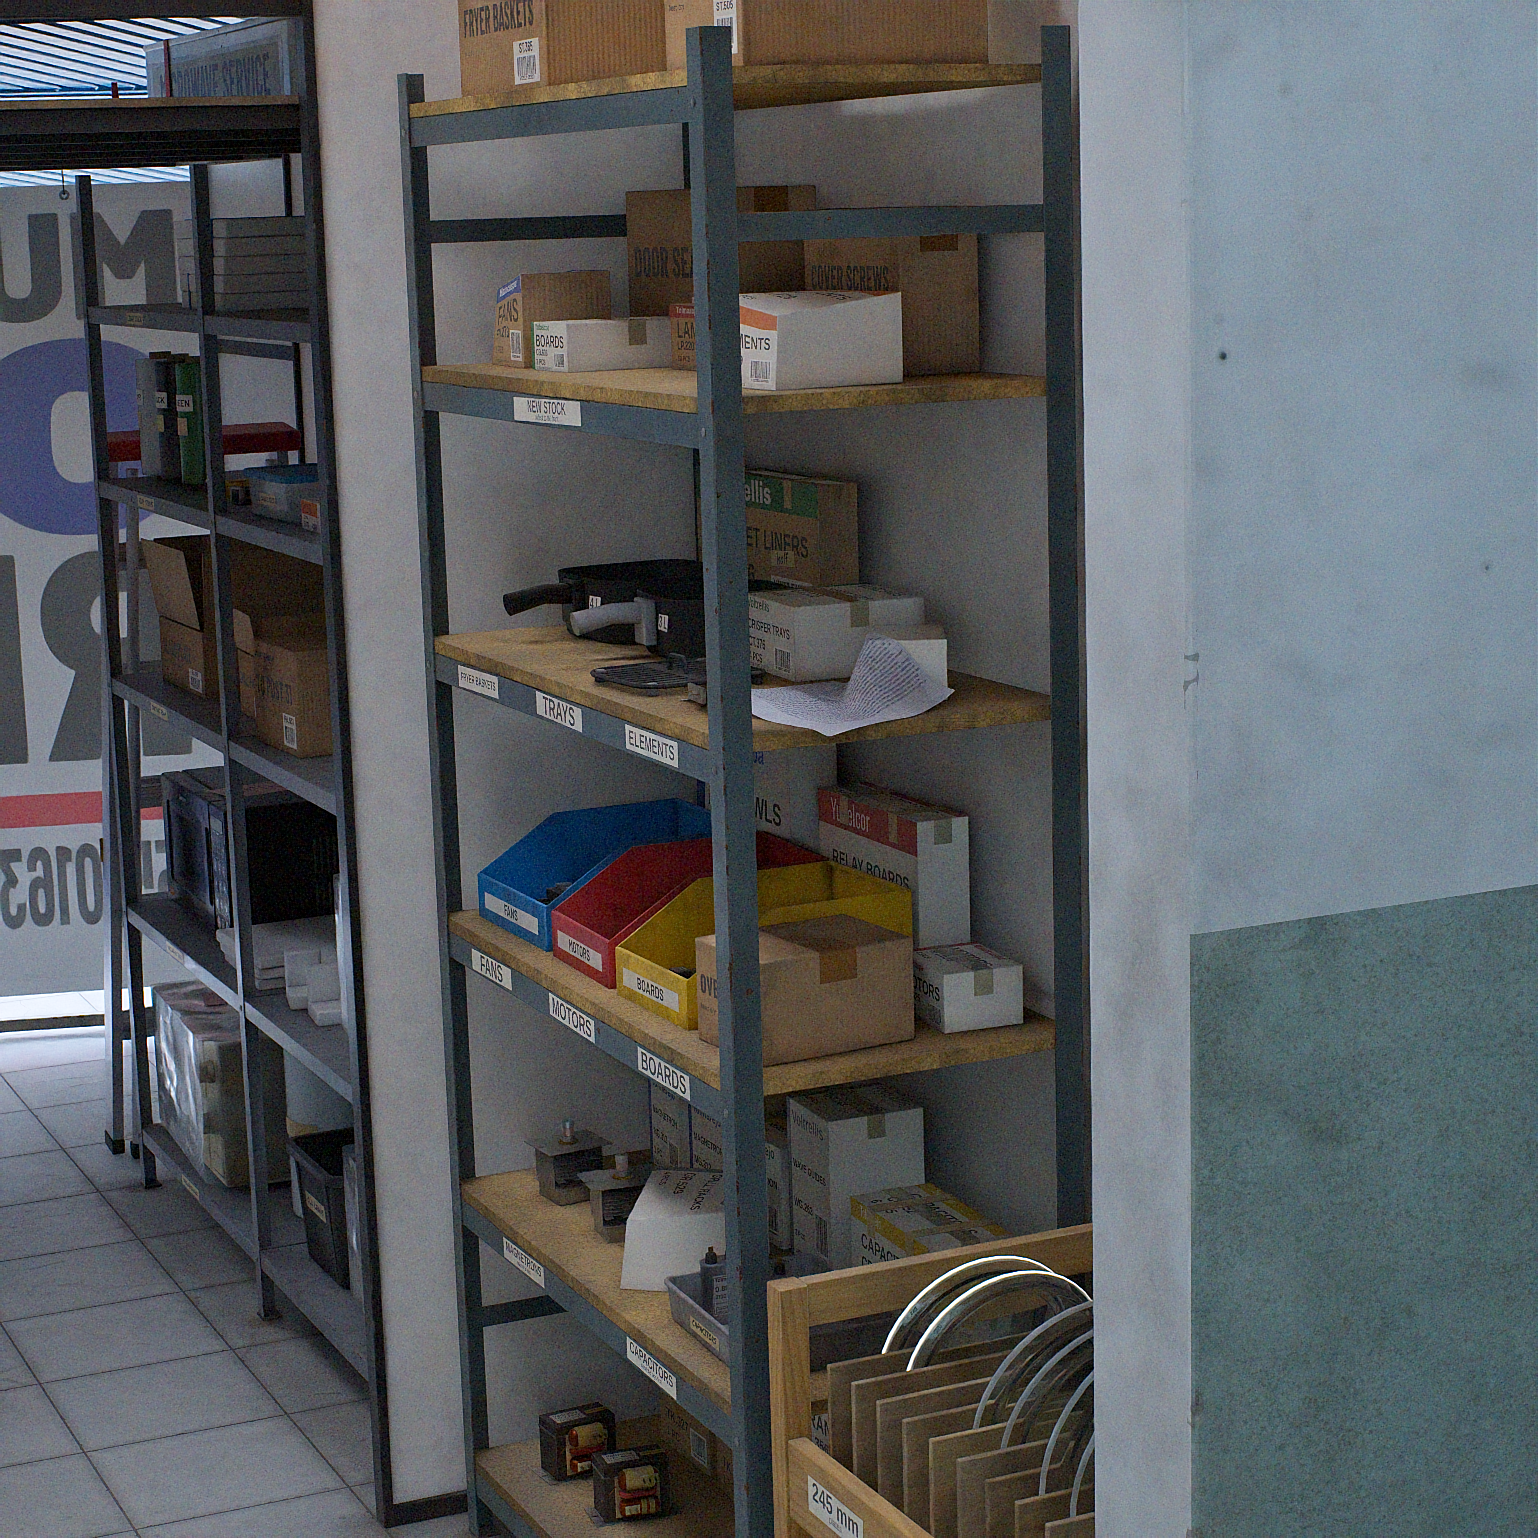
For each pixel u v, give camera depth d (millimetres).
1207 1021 2312
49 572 7016
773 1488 3386
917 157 3761
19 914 7134
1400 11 2252
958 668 3799
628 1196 4031
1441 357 2312
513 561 4296
